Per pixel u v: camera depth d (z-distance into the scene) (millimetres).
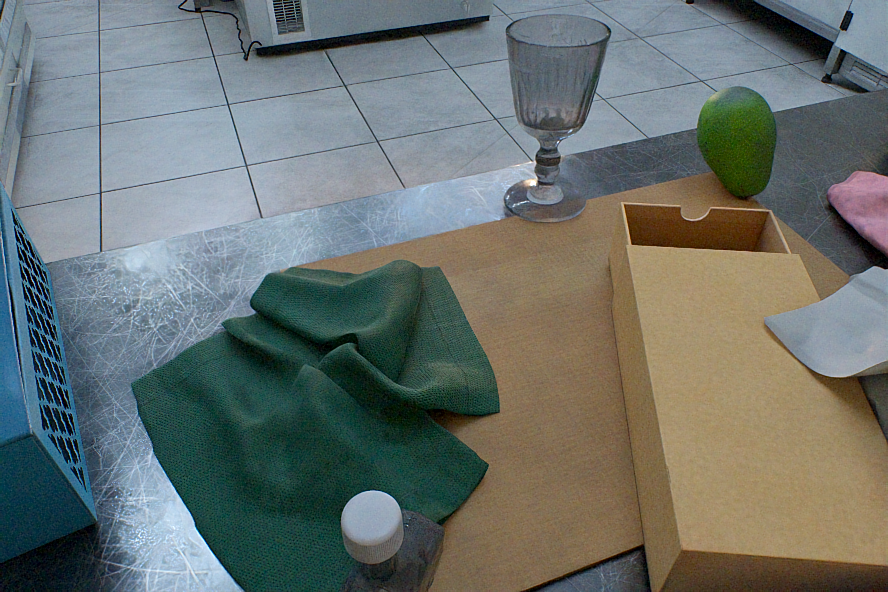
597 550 363
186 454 407
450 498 382
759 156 575
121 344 476
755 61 2590
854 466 332
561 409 432
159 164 2037
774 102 2348
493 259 540
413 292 487
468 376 441
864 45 2251
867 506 316
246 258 545
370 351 433
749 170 578
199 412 428
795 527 308
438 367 446
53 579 354
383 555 257
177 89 2394
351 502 262
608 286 517
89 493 384
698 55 2627
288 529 373
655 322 404
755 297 420
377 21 2622
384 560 260
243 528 372
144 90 2387
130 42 2686
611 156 661
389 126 2211
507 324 487
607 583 354
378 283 489
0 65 1937
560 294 510
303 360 458
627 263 450
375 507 260
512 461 403
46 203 1890
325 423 395
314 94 2374
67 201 1895
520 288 515
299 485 383
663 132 2193
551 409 432
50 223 1820
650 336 396
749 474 329
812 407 358
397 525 256
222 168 2023
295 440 401
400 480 379
